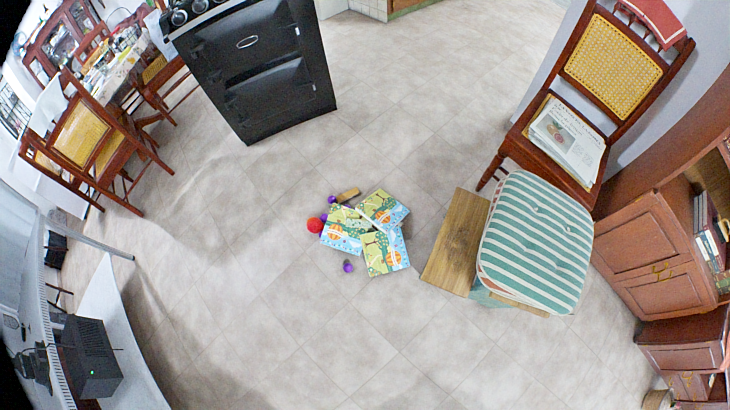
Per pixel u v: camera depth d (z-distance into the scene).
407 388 0.867
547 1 2.341
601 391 0.758
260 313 0.979
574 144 0.721
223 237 1.111
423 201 1.181
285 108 1.144
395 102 1.417
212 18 0.607
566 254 0.555
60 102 0.321
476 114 1.389
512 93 1.475
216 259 1.067
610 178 0.932
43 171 0.454
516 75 1.555
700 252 0.406
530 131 0.765
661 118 0.543
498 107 1.418
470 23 1.832
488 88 1.483
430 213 1.159
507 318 0.969
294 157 1.279
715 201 0.395
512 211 0.600
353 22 1.808
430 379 0.881
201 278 1.026
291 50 0.880
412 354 0.926
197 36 0.603
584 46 0.666
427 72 1.528
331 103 1.320
